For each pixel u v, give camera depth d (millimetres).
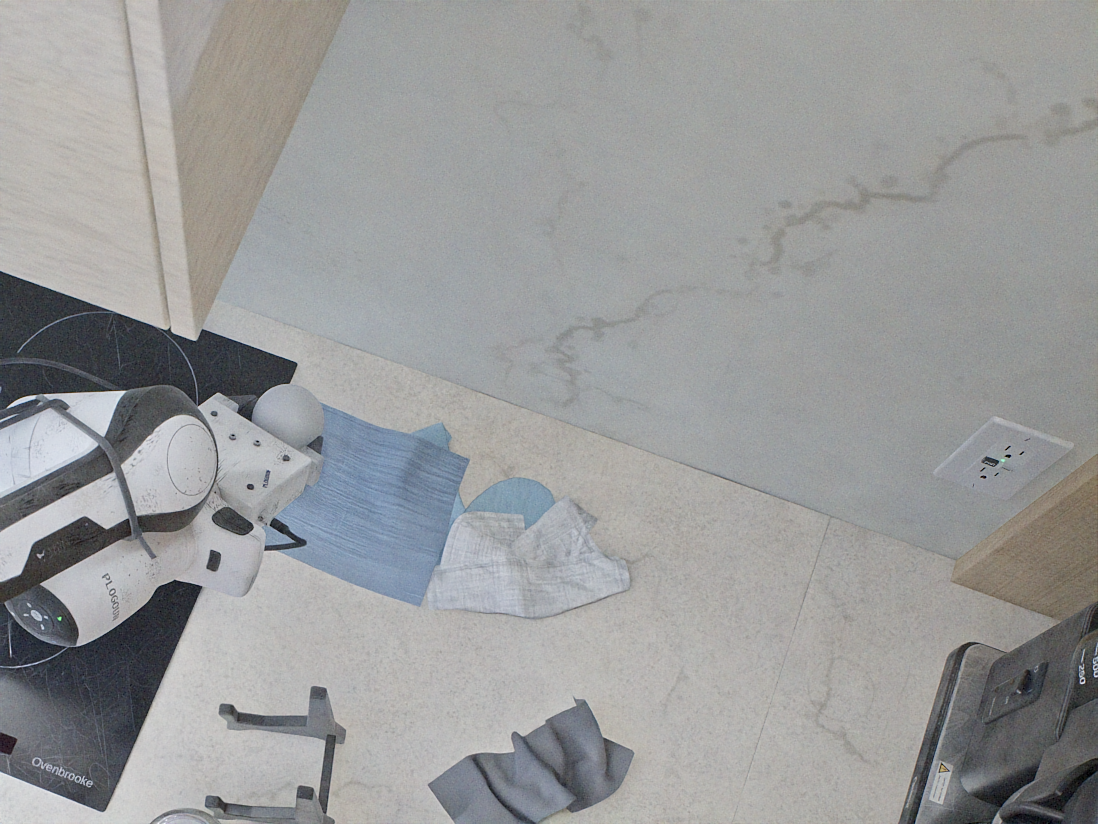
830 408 1295
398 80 1110
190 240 744
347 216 1306
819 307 1169
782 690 1424
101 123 666
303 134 1218
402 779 1407
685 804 1397
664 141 1060
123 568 1061
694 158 1065
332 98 1160
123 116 654
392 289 1391
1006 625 1438
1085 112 894
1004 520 1356
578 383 1420
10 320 1535
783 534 1465
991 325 1110
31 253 813
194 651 1443
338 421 1502
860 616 1442
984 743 1324
